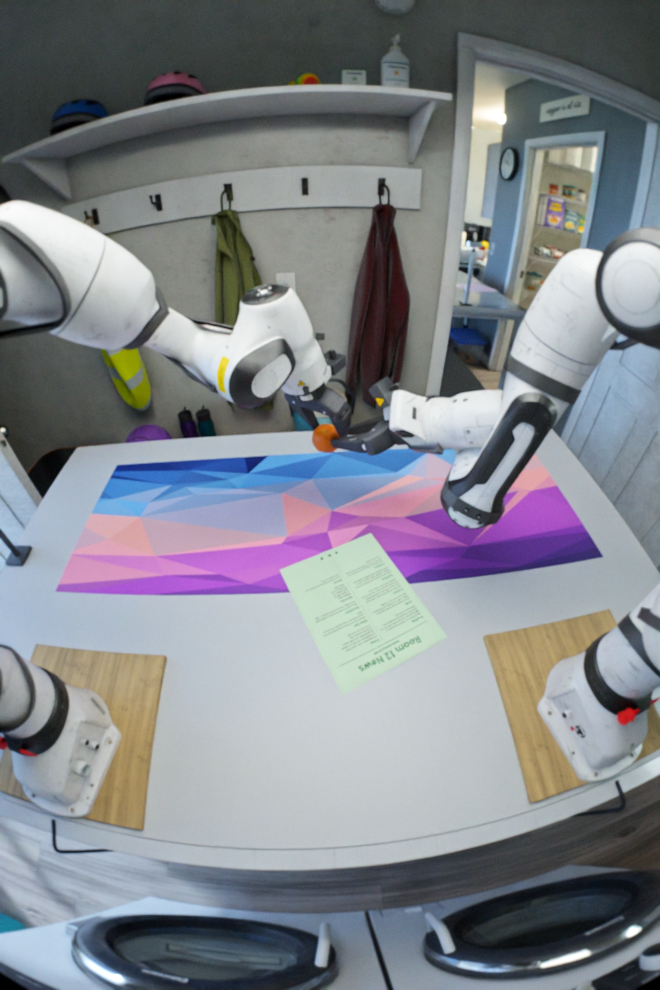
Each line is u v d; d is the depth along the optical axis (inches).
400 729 19.62
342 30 26.53
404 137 36.52
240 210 41.75
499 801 15.68
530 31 24.19
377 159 38.58
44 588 26.50
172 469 38.40
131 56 25.75
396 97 26.86
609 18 19.50
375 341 50.23
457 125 34.73
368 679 22.16
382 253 42.34
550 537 30.56
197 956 15.04
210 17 23.84
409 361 58.93
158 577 28.01
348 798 16.59
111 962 8.37
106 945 10.31
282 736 19.39
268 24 25.47
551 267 120.13
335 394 25.20
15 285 8.55
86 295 10.47
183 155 36.46
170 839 14.13
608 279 9.26
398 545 30.53
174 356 19.76
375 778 17.43
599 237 64.08
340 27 26.23
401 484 36.24
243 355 18.22
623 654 14.34
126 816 14.46
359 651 23.65
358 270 48.89
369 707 20.76
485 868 29.70
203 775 17.29
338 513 33.41
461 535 31.16
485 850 31.60
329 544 30.73
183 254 45.60
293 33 26.61
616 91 27.33
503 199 102.20
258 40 26.94
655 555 46.07
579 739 16.69
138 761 17.13
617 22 19.56
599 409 60.47
